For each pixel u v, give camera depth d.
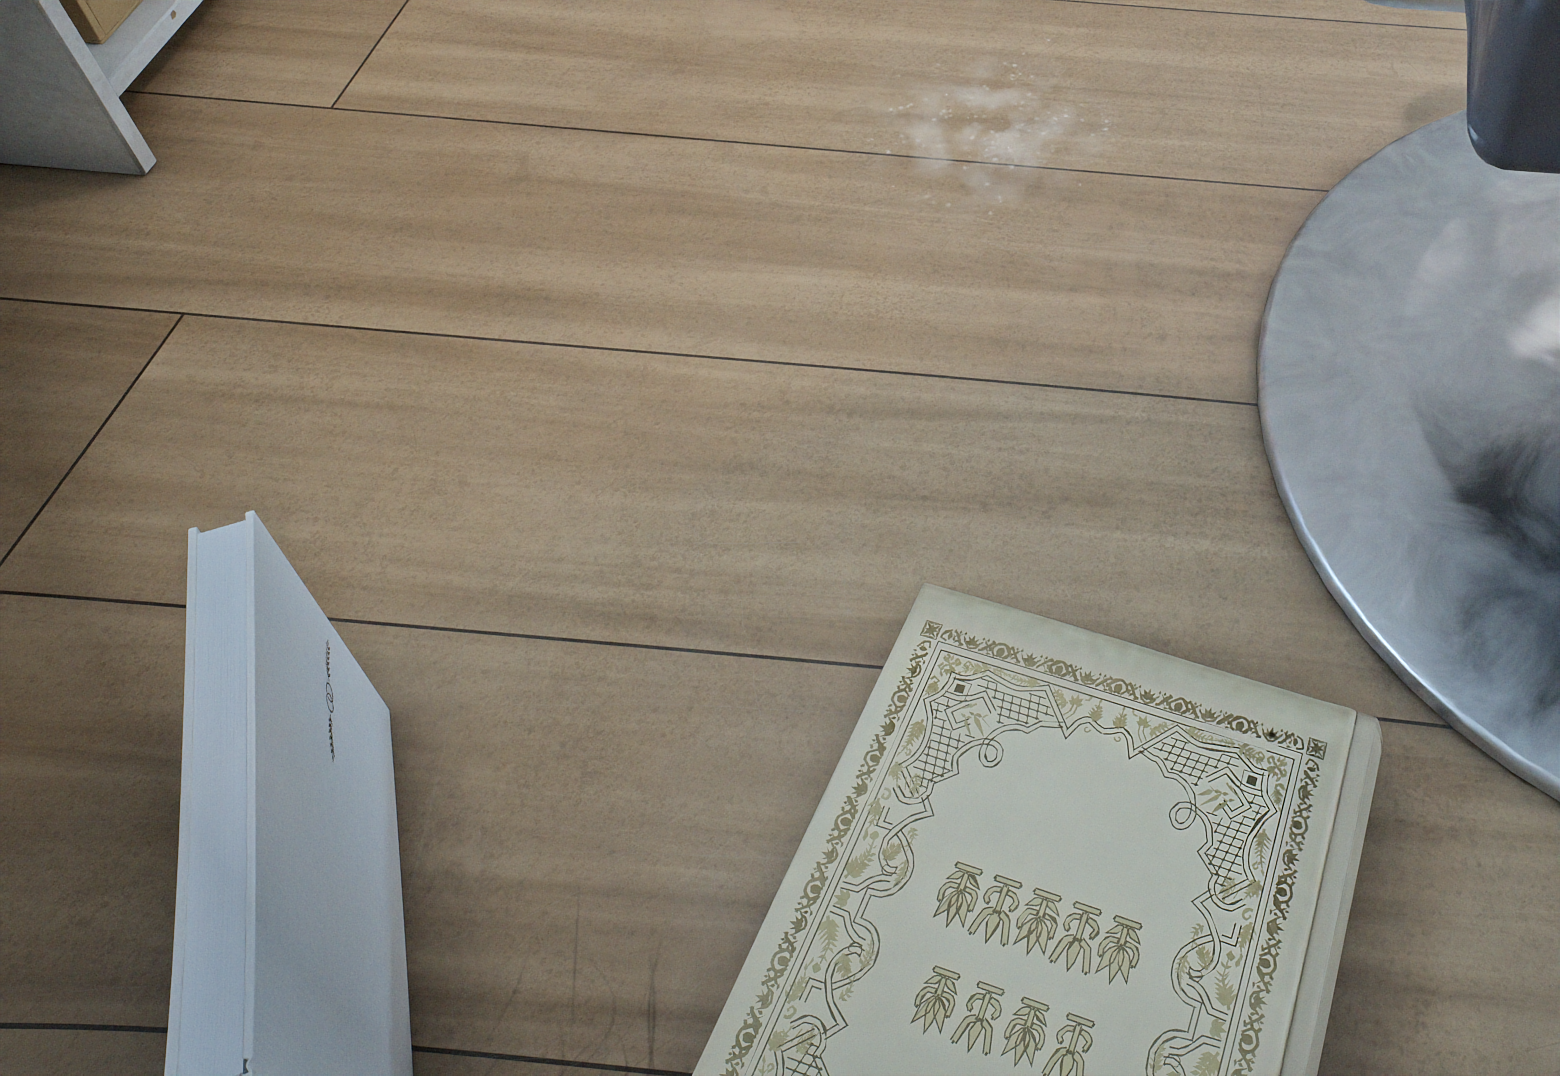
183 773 0.576
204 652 0.611
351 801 0.680
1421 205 1.012
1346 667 0.806
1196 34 1.175
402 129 1.081
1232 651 0.811
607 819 0.745
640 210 1.030
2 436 0.895
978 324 0.965
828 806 0.690
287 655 0.647
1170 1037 0.627
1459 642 0.796
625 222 1.022
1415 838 0.745
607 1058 0.674
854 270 0.995
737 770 0.762
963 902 0.661
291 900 0.579
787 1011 0.631
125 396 0.916
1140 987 0.639
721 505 0.868
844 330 0.959
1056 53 1.155
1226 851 0.678
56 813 0.746
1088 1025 0.629
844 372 0.936
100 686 0.790
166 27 1.054
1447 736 0.781
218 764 0.580
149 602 0.823
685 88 1.118
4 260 0.989
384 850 0.709
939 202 1.041
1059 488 0.879
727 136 1.083
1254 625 0.822
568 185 1.045
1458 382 0.899
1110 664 0.738
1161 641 0.814
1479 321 0.931
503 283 0.982
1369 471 0.865
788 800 0.752
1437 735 0.782
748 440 0.900
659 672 0.798
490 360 0.939
